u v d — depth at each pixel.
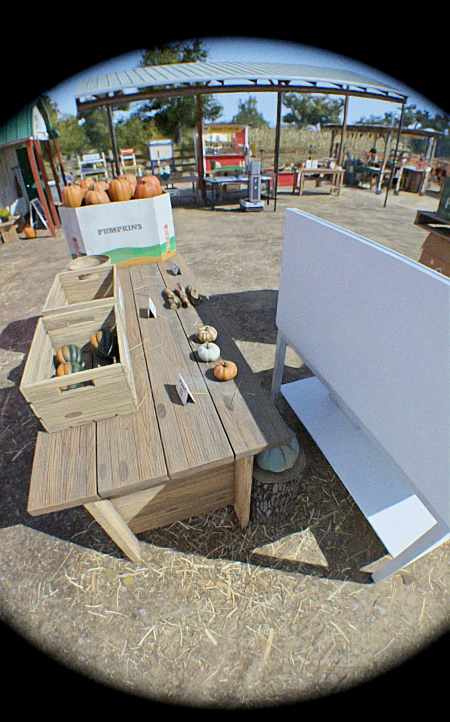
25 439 2.039
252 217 6.883
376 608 1.254
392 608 1.245
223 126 13.302
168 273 2.015
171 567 1.431
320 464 1.883
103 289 1.639
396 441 1.009
